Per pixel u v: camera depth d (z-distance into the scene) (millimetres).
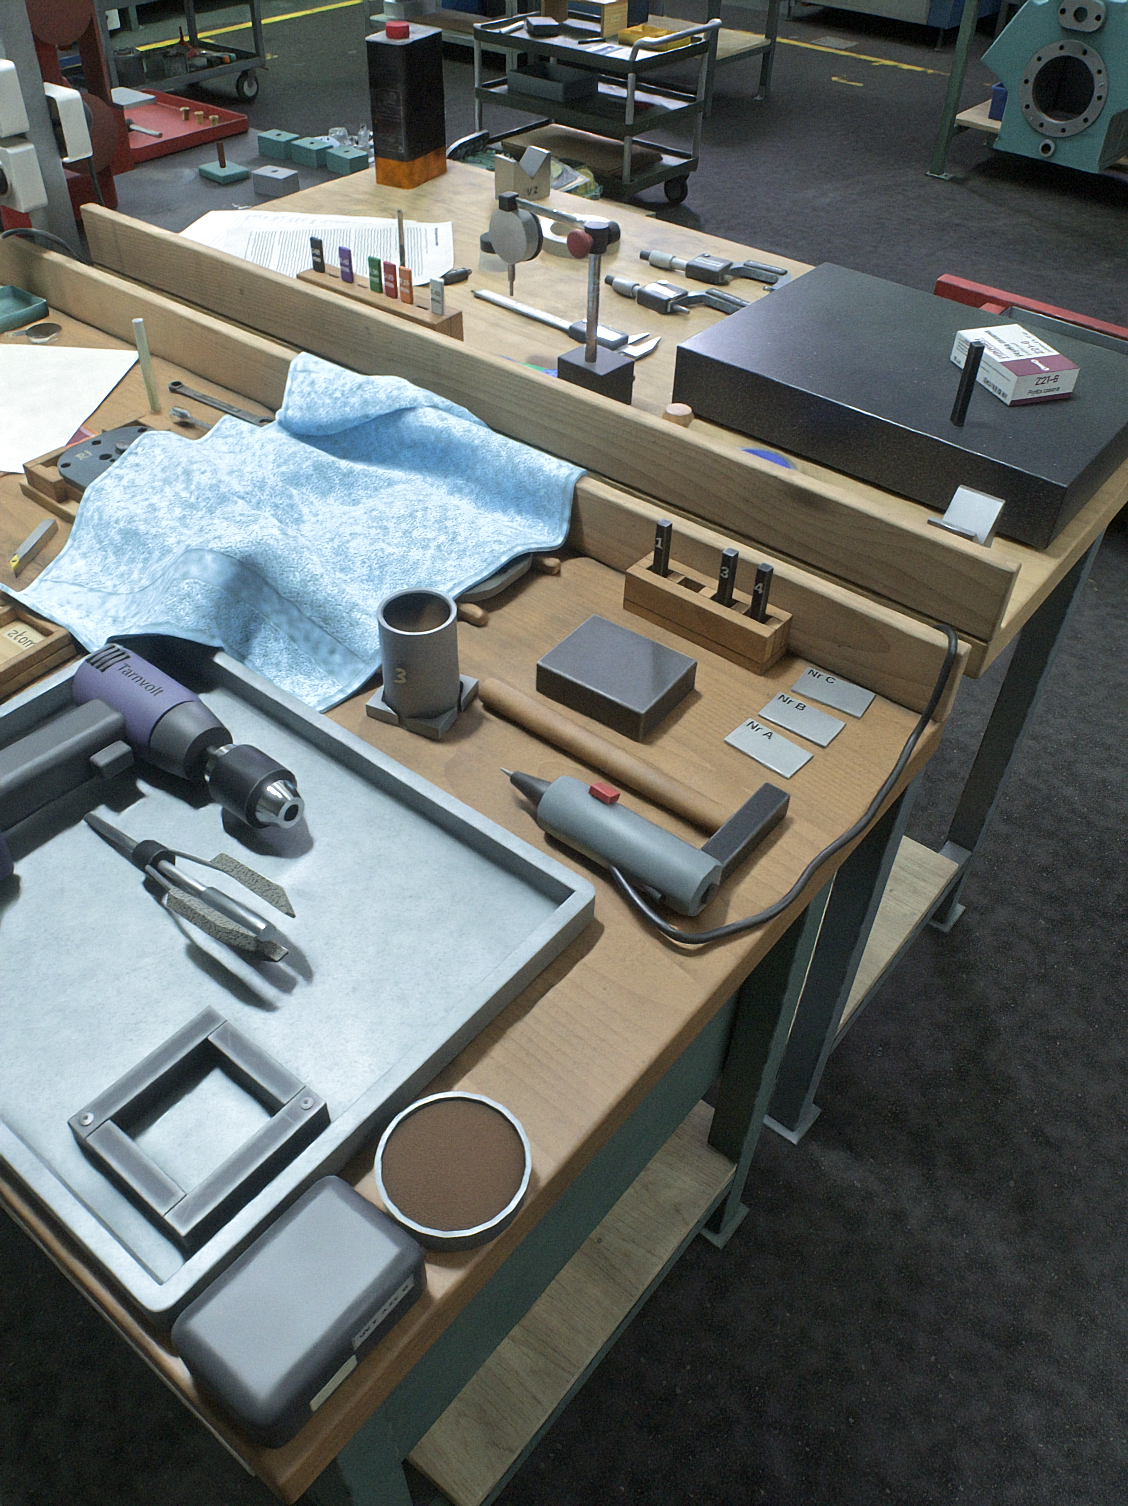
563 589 1032
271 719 893
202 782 846
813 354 1138
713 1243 1475
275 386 1232
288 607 923
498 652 967
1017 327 1129
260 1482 1268
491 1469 1110
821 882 830
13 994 710
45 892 769
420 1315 583
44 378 1301
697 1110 1396
